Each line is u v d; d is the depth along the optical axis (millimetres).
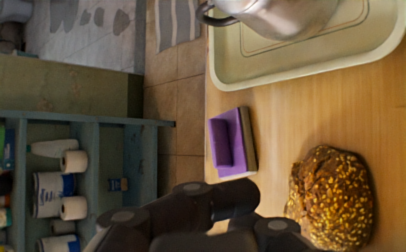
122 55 2465
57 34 3640
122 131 2120
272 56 473
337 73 403
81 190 1737
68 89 1926
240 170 487
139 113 2196
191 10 1861
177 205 129
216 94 563
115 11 2589
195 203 135
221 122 503
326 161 383
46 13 4013
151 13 2190
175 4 1981
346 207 354
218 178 551
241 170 485
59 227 1736
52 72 1875
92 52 2884
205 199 137
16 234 1441
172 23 1994
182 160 1880
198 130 1788
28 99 1794
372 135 369
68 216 1622
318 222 370
